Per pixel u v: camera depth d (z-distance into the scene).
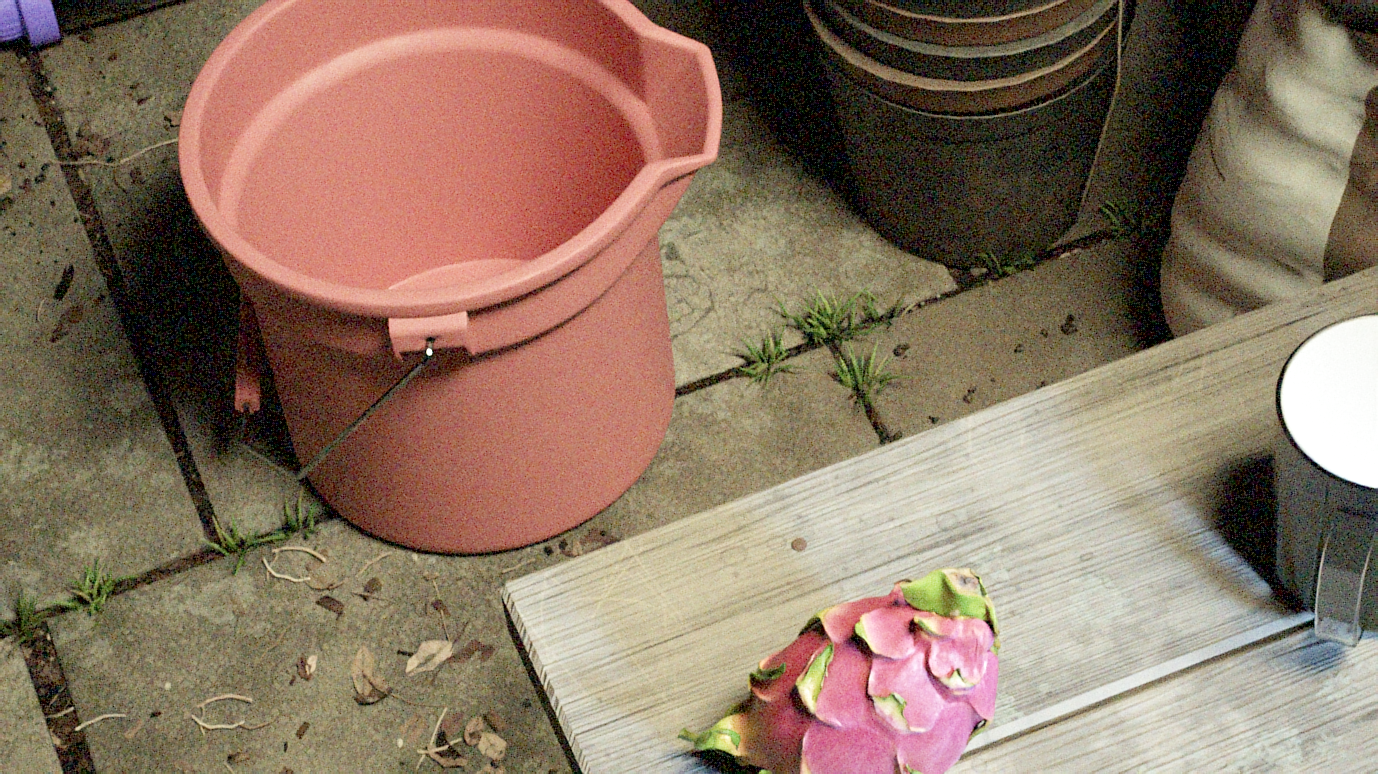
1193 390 1.373
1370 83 1.998
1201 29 2.594
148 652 2.294
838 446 2.361
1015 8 2.220
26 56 2.683
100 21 2.697
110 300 2.505
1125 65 2.576
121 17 2.698
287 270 2.098
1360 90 2.007
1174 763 1.260
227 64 2.223
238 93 2.249
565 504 2.297
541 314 2.126
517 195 2.428
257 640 2.293
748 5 2.648
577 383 2.215
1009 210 2.396
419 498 2.270
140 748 2.244
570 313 2.142
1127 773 1.259
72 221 2.559
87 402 2.441
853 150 2.419
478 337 2.120
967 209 2.391
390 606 2.303
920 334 2.421
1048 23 2.244
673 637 1.315
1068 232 2.472
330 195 2.374
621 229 2.111
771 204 2.512
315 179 2.351
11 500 2.388
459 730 2.233
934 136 2.317
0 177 2.588
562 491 2.285
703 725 1.287
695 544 1.343
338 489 2.313
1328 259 2.098
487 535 2.298
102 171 2.590
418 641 2.282
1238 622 1.298
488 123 2.374
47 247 2.543
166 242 2.537
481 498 2.265
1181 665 1.290
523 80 2.331
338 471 2.291
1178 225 2.236
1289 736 1.264
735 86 2.593
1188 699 1.278
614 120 2.288
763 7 2.646
